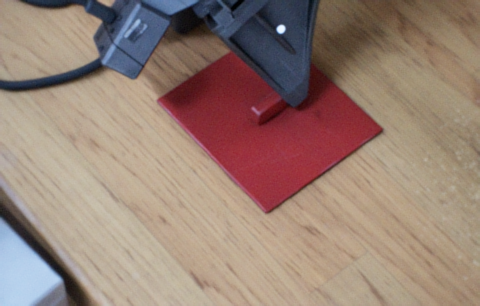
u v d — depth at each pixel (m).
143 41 0.751
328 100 0.821
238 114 0.816
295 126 0.811
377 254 0.764
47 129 0.814
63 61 0.843
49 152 0.804
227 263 0.761
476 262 0.761
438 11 0.865
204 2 0.752
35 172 0.796
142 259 0.763
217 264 0.761
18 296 0.731
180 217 0.778
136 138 0.810
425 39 0.852
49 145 0.807
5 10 0.866
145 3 0.748
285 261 0.762
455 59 0.843
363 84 0.832
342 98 0.822
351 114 0.815
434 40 0.852
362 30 0.857
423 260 0.762
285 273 0.757
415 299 0.748
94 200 0.785
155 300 0.748
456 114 0.819
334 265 0.760
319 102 0.821
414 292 0.750
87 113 0.820
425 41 0.851
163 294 0.750
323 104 0.820
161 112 0.821
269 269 0.759
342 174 0.795
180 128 0.814
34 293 0.733
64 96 0.828
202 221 0.777
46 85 0.828
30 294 0.732
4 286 0.735
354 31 0.856
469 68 0.839
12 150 0.805
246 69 0.835
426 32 0.856
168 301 0.747
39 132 0.812
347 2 0.870
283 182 0.788
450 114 0.819
